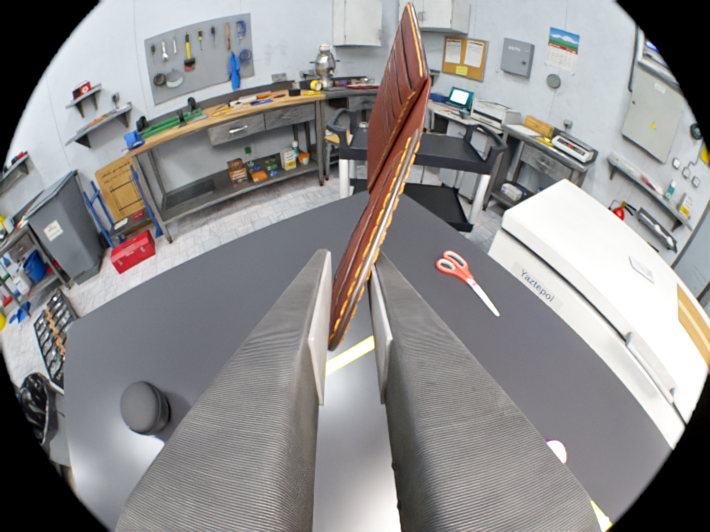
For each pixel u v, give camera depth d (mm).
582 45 980
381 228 82
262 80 1989
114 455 237
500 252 735
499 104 1967
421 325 51
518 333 483
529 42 1386
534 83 1611
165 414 311
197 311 511
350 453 333
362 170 2720
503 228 716
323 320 68
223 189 2034
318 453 331
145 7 801
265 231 710
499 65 1800
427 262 633
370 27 1882
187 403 362
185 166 2088
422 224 742
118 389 343
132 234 1968
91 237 1513
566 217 665
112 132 1377
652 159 934
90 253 1451
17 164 584
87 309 1294
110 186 1579
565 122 1495
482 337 482
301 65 2081
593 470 230
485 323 506
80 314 1247
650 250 579
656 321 355
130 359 400
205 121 1439
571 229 618
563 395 368
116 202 1705
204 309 516
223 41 1497
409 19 101
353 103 2228
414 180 2590
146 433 265
